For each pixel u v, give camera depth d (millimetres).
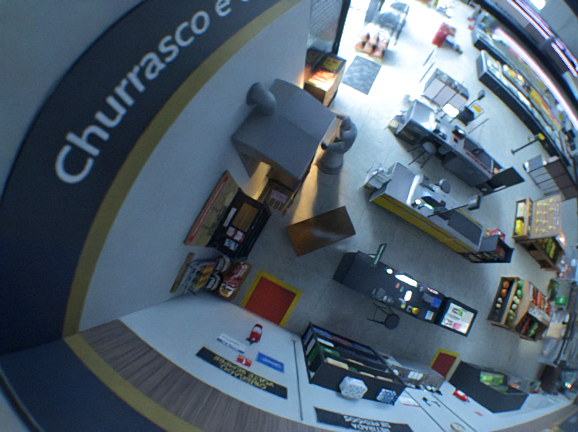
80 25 356
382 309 4106
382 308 4110
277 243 4340
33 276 556
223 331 2680
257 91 2059
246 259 4193
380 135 4867
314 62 3300
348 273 3379
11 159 351
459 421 1649
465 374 3303
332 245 4353
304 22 2080
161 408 873
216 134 1961
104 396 655
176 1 654
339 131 3360
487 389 2378
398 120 4414
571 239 4482
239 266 3753
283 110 2357
